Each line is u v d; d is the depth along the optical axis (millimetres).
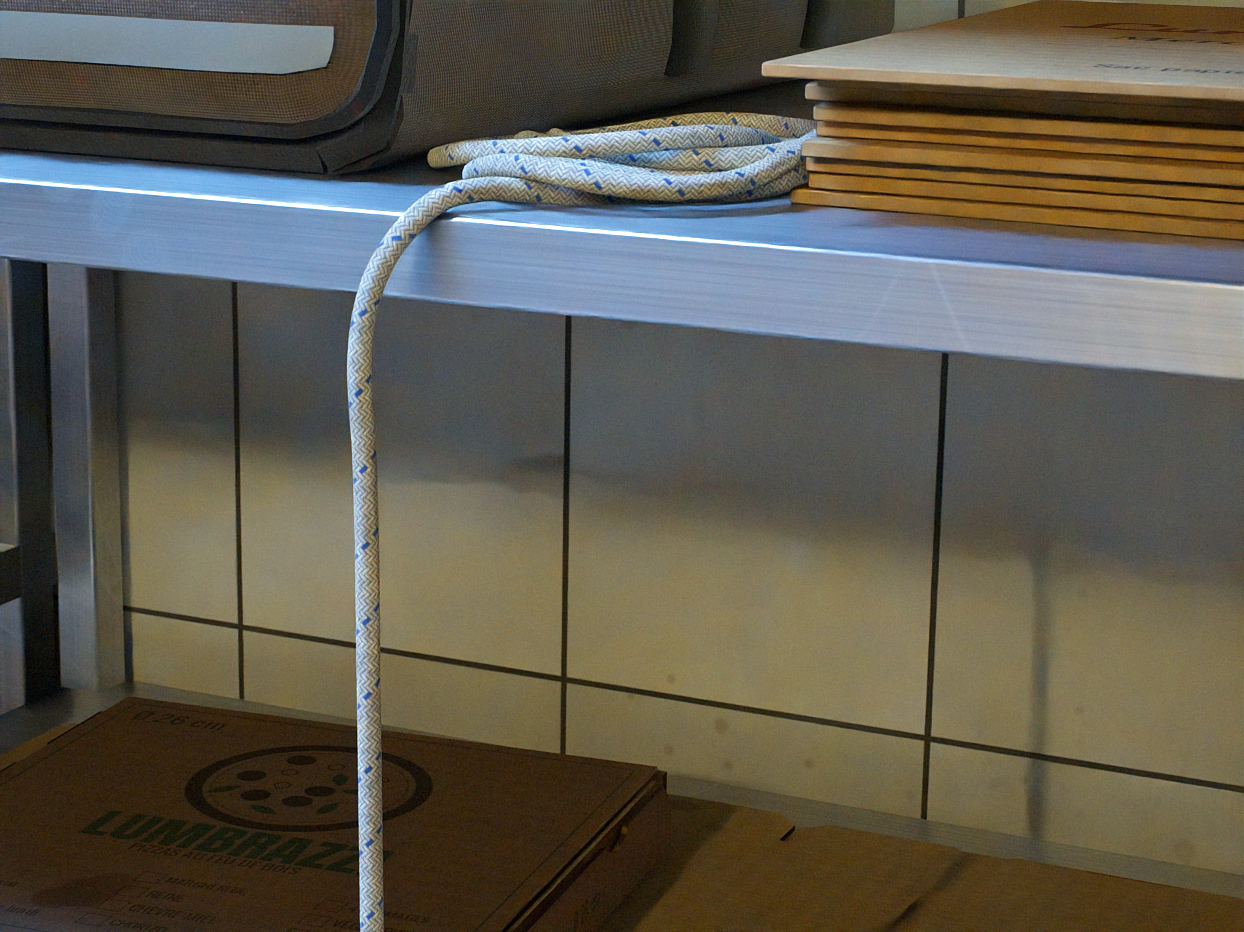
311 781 1180
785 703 1339
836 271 685
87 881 1064
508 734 1413
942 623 1294
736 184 737
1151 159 717
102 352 1447
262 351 1428
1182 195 712
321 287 752
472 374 1376
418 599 1419
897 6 1239
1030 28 858
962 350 675
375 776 751
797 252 688
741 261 695
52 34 808
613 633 1373
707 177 734
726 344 1312
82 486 1456
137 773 1186
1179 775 1259
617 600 1368
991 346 671
